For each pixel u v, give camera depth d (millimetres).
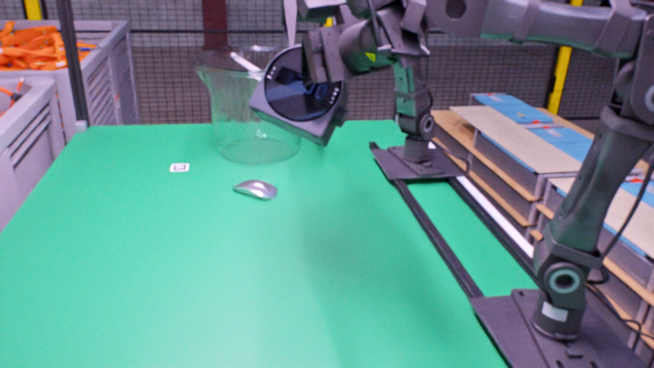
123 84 2771
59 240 1033
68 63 1513
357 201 1229
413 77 1221
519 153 2285
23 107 1469
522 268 995
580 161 2243
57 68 2141
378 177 1355
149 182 1282
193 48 6511
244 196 1232
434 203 1233
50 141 1753
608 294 1757
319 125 809
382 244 1060
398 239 1080
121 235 1057
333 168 1398
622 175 656
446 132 2960
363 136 1629
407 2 628
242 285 922
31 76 1825
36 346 772
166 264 971
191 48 6507
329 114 810
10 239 1030
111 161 1389
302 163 1421
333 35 720
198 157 1434
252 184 1238
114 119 2480
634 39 590
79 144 1490
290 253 1019
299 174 1355
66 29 1481
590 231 694
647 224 1740
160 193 1231
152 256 994
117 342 785
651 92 600
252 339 800
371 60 681
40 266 952
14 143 1403
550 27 602
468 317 864
